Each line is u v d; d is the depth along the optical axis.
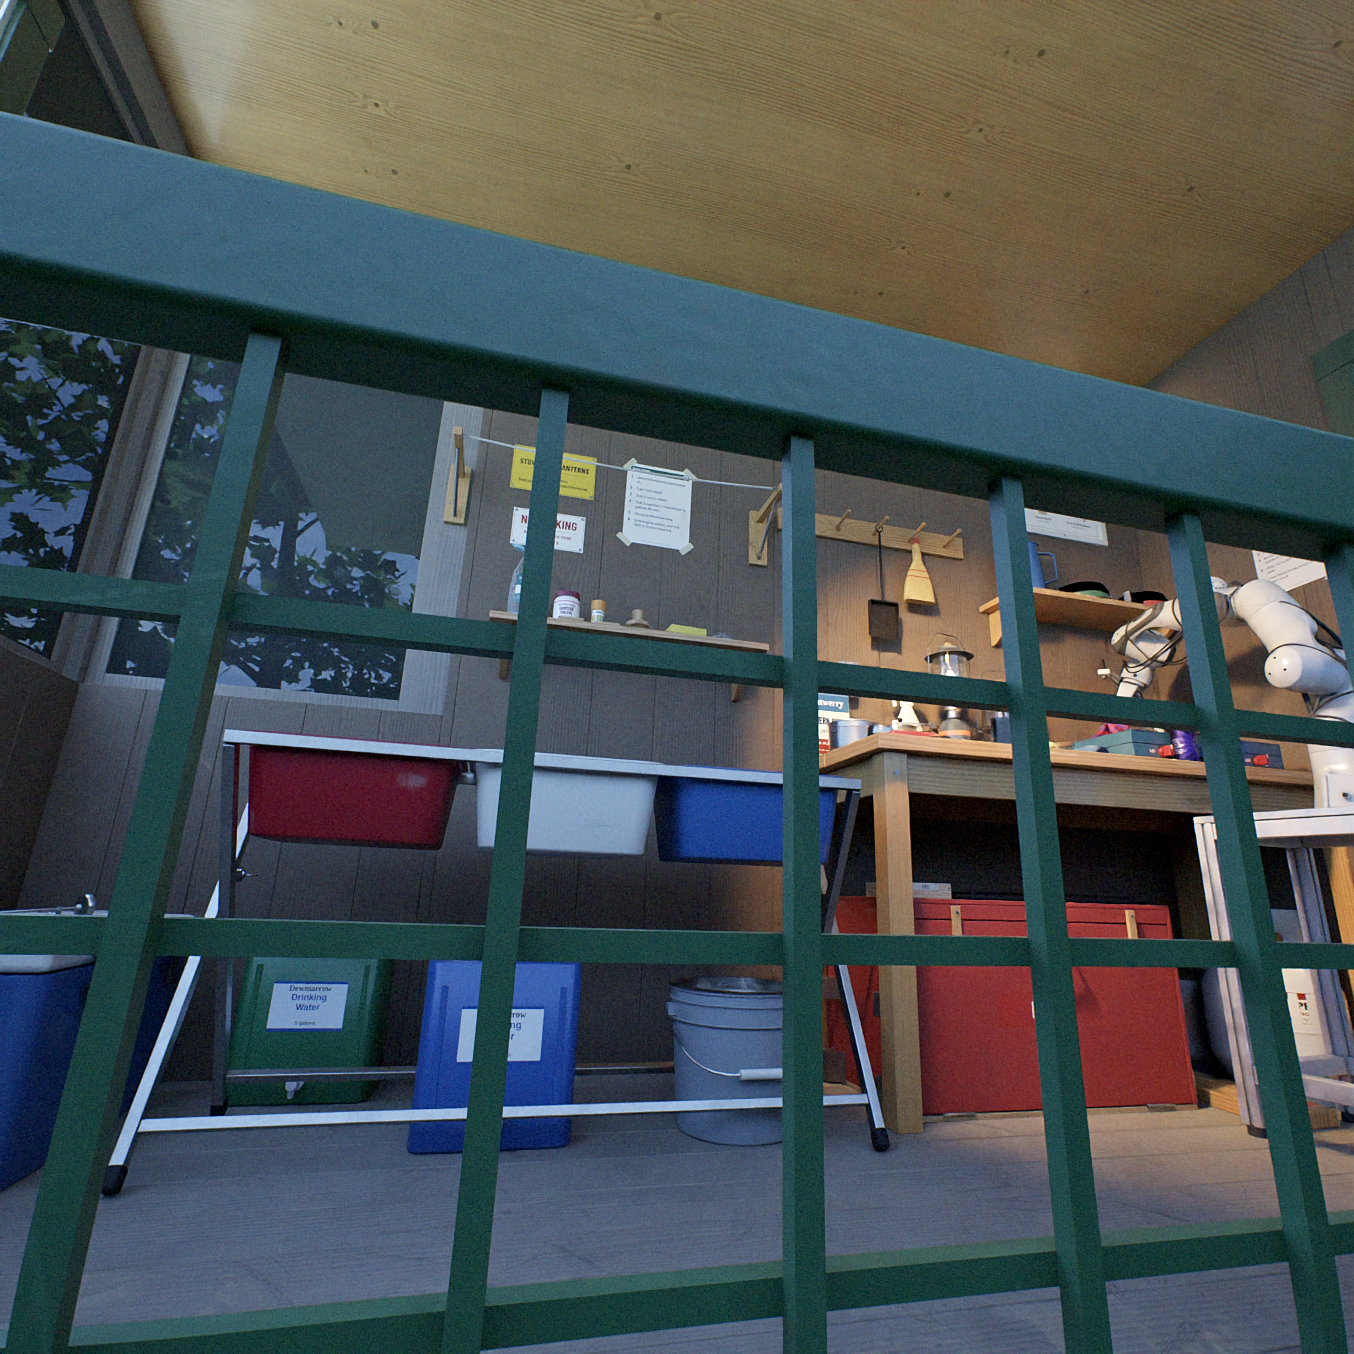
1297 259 2.376
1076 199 2.196
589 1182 1.195
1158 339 2.726
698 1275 0.082
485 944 0.080
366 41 1.851
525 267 0.101
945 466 0.116
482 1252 0.072
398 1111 1.227
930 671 2.509
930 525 2.675
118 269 0.087
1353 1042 1.848
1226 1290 0.931
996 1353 0.784
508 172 2.175
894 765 1.712
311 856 1.879
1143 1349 0.801
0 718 1.577
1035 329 2.700
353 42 1.854
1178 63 1.838
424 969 1.877
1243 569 2.479
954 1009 1.661
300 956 0.078
